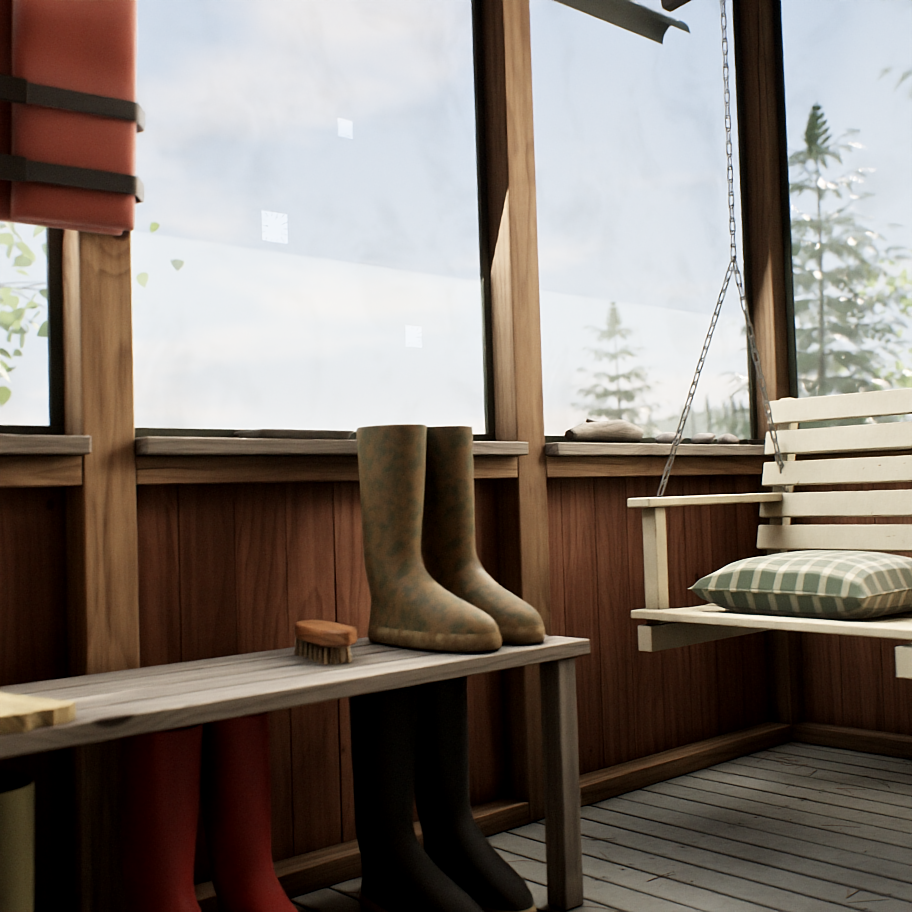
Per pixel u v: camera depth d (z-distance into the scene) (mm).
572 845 1862
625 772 2565
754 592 2213
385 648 1866
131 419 1791
